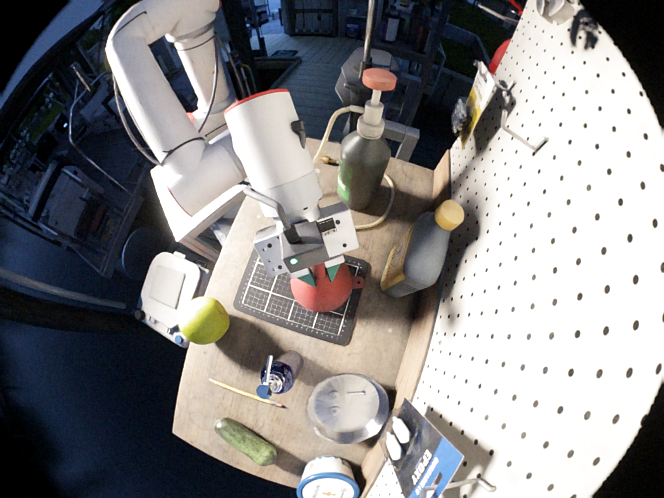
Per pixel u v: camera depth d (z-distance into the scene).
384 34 0.699
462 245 0.287
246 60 1.959
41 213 1.011
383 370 0.385
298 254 0.203
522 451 0.064
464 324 0.225
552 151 0.111
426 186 0.500
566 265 0.095
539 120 0.122
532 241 0.141
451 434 0.152
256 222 0.478
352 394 0.357
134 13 0.095
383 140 0.318
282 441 0.342
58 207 1.036
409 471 0.122
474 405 0.146
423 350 0.316
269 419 0.357
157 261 0.947
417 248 0.276
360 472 0.301
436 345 0.276
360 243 0.459
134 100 0.190
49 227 0.742
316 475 0.254
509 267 0.170
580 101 0.056
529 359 0.107
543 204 0.128
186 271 0.930
